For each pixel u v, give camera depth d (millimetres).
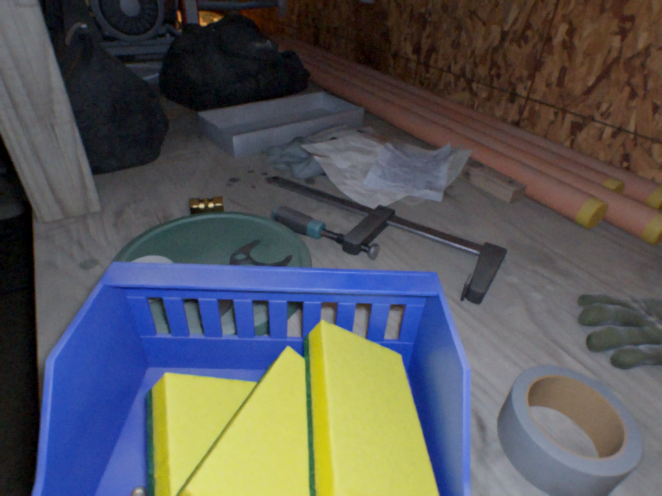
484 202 754
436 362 326
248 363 409
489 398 418
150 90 812
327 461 256
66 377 272
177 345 392
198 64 999
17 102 532
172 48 1027
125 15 1365
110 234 614
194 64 994
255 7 1859
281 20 1971
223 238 580
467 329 494
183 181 760
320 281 331
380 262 592
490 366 451
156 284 319
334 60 1412
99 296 311
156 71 1374
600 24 831
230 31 1032
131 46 1428
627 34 796
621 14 796
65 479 275
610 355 473
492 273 544
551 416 405
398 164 852
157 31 1460
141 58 1510
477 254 600
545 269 599
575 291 562
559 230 688
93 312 303
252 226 608
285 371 320
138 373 386
